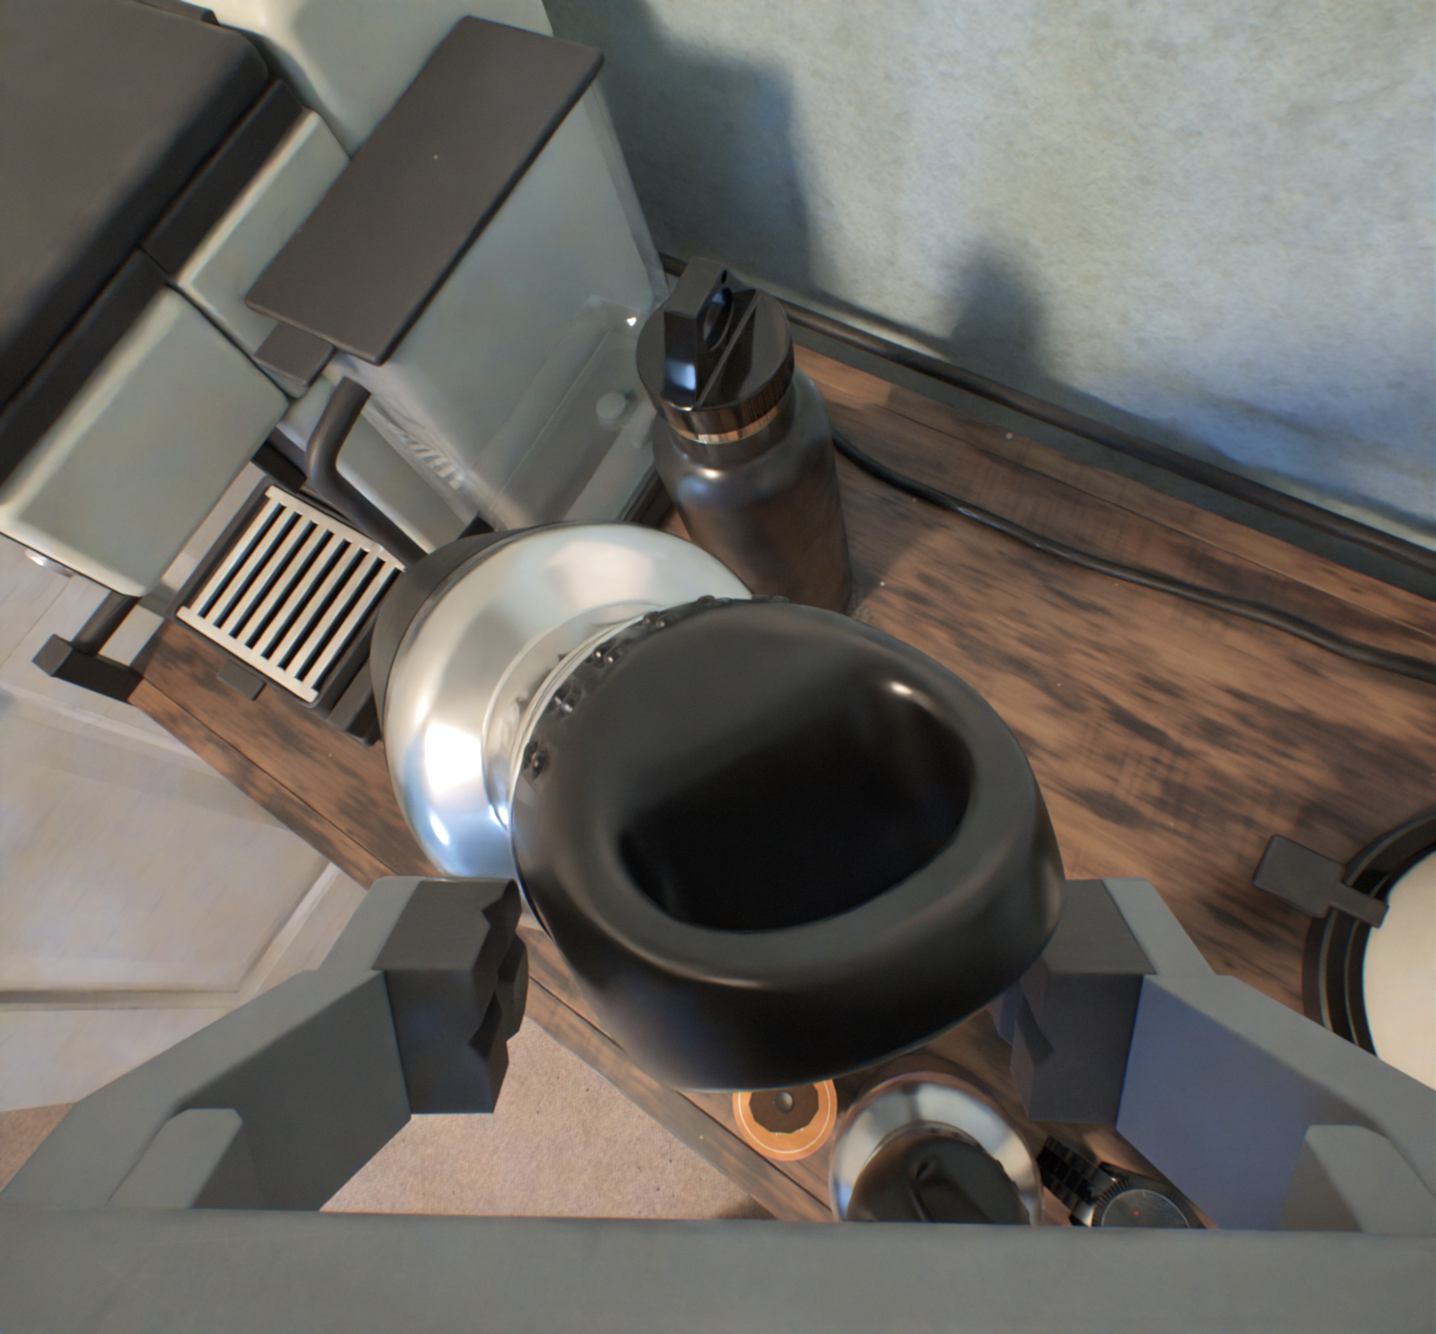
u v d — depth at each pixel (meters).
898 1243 0.050
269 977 1.191
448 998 0.086
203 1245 0.051
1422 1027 0.340
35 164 0.311
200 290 0.335
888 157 0.457
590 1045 0.468
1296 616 0.464
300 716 0.568
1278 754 0.445
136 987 1.016
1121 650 0.476
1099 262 0.439
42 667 0.552
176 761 0.912
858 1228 0.051
